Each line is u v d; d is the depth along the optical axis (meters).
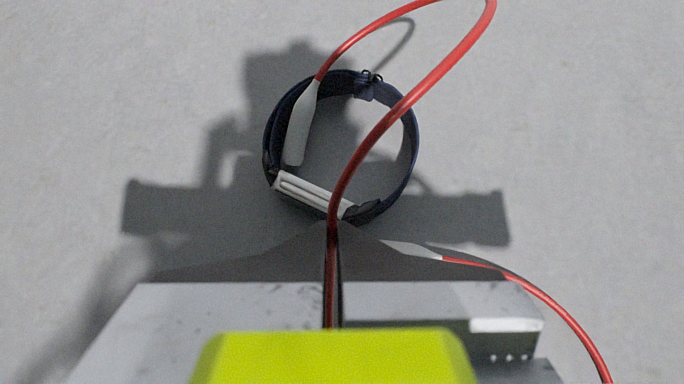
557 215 0.185
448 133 0.199
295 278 0.085
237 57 0.216
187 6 0.228
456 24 0.218
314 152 0.199
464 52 0.109
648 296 0.174
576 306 0.173
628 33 0.213
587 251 0.180
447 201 0.189
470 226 0.185
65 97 0.212
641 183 0.189
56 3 0.231
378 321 0.070
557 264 0.179
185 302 0.073
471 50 0.213
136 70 0.216
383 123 0.109
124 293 0.181
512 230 0.184
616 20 0.216
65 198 0.196
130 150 0.202
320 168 0.196
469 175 0.193
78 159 0.202
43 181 0.199
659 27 0.214
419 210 0.188
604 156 0.193
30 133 0.207
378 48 0.215
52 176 0.199
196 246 0.187
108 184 0.197
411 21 0.220
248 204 0.192
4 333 0.178
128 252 0.187
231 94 0.210
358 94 0.198
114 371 0.058
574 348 0.169
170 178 0.197
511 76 0.208
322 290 0.079
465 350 0.074
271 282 0.083
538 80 0.207
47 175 0.200
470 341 0.073
